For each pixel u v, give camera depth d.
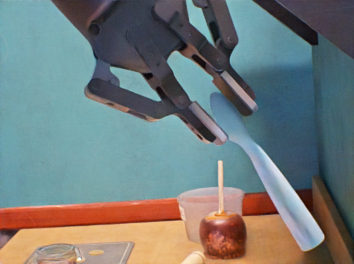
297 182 1.438
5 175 1.485
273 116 1.421
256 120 1.425
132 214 1.469
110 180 1.468
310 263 1.095
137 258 1.195
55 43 1.433
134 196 1.469
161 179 1.459
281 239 1.227
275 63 1.405
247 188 1.448
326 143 1.262
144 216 1.468
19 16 1.430
